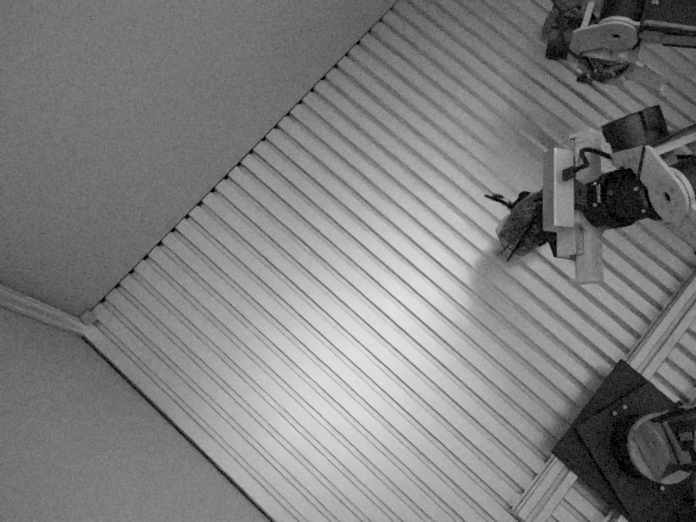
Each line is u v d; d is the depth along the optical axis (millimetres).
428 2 1250
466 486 1036
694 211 632
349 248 1125
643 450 918
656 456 887
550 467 1011
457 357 1097
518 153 1192
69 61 649
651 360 1055
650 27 836
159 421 987
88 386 819
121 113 777
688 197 637
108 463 618
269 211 1137
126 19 673
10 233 763
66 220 840
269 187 1149
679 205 642
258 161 1159
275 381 1066
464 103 1200
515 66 1232
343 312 1097
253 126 1104
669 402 1032
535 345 1099
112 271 1050
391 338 1089
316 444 1055
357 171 1167
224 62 887
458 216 1146
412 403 1064
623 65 934
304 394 1062
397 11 1248
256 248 1120
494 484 1038
